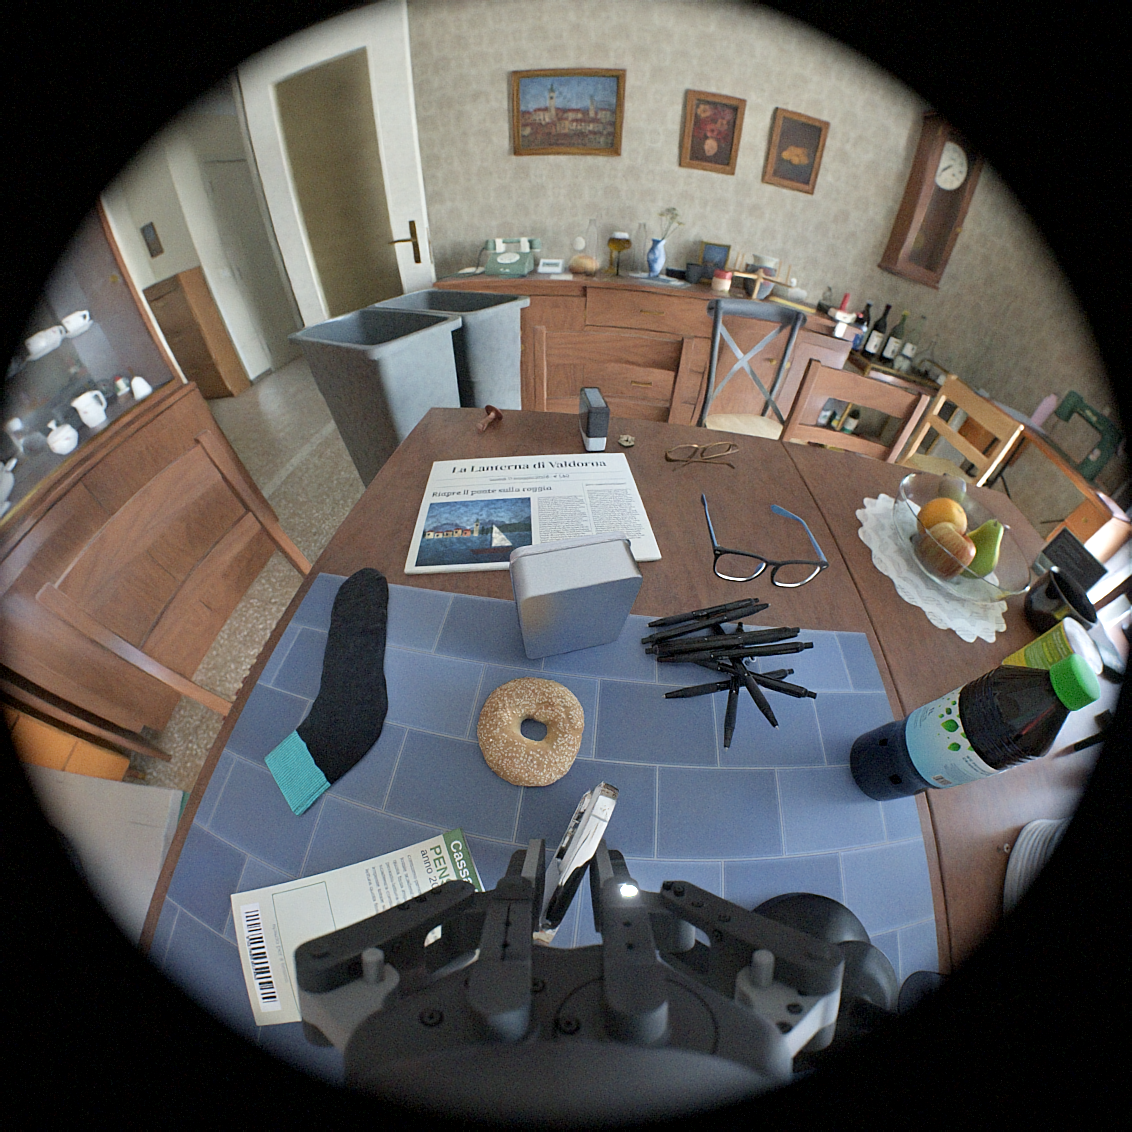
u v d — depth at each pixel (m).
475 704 0.292
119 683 0.676
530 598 0.229
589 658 0.323
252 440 2.096
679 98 0.922
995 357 1.248
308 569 0.744
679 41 0.736
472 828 0.227
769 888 0.191
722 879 0.200
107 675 0.640
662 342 0.746
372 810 0.229
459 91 0.965
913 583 0.381
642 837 0.224
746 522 0.452
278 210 1.184
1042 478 1.043
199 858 0.178
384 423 0.817
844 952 0.118
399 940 0.062
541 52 0.832
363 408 0.822
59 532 0.509
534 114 1.037
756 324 1.263
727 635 0.303
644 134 1.063
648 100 0.949
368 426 0.869
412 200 1.201
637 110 0.989
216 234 1.935
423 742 0.268
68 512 0.531
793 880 0.192
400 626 0.341
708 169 1.118
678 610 0.361
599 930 0.092
